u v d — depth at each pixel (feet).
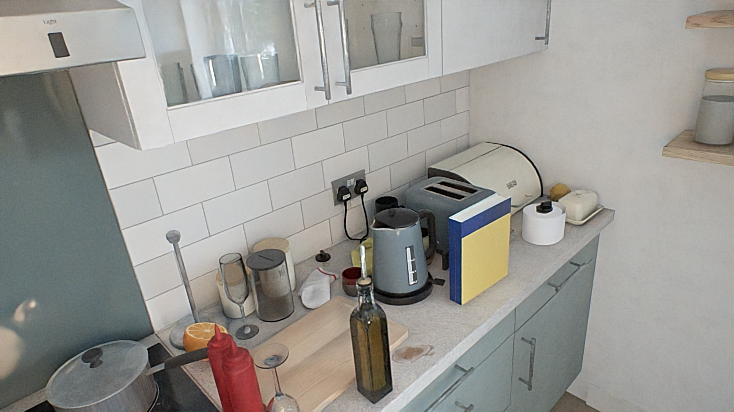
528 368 4.929
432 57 3.903
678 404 5.532
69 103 3.084
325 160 4.729
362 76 3.413
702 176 4.571
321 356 3.386
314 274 4.390
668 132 4.658
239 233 4.226
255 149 4.135
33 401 3.284
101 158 3.289
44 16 1.659
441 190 4.685
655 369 5.597
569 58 5.119
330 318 3.795
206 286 4.121
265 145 4.197
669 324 5.293
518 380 4.811
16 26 1.612
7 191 2.965
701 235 4.751
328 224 4.970
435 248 4.305
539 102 5.541
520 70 5.581
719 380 5.098
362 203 5.163
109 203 3.405
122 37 1.846
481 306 3.858
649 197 4.995
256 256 3.879
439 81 5.692
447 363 3.402
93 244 3.396
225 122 2.753
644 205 5.059
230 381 2.687
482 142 6.323
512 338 4.440
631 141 4.939
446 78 5.771
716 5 4.063
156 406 3.120
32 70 1.672
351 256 4.824
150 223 3.641
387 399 3.031
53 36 1.676
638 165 4.968
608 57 4.830
